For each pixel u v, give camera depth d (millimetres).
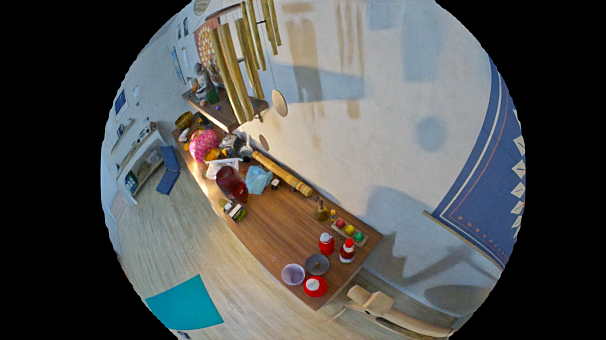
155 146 2613
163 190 2280
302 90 621
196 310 1228
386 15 250
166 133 2721
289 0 344
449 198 444
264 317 1262
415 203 588
